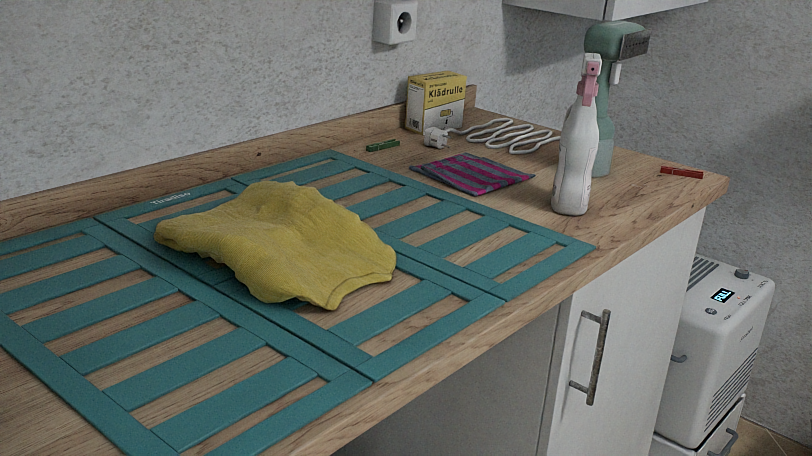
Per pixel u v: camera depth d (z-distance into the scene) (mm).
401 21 1492
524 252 1102
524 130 1627
